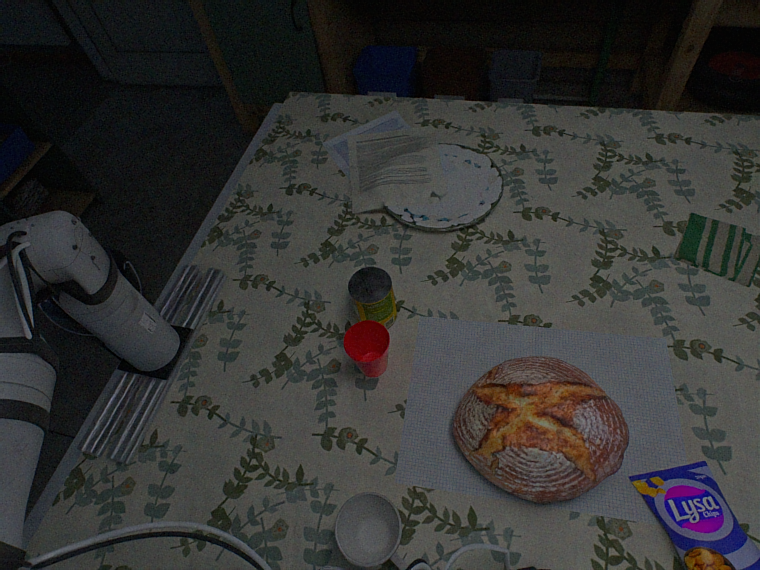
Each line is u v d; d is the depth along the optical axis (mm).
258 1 1880
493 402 674
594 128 1120
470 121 1185
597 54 2239
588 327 834
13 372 484
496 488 705
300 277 969
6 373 480
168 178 2380
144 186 2366
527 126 1151
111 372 1780
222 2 1920
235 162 2391
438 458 738
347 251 994
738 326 804
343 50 2097
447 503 701
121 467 788
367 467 743
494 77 2178
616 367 788
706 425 721
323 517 710
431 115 1216
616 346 808
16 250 558
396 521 660
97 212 2297
